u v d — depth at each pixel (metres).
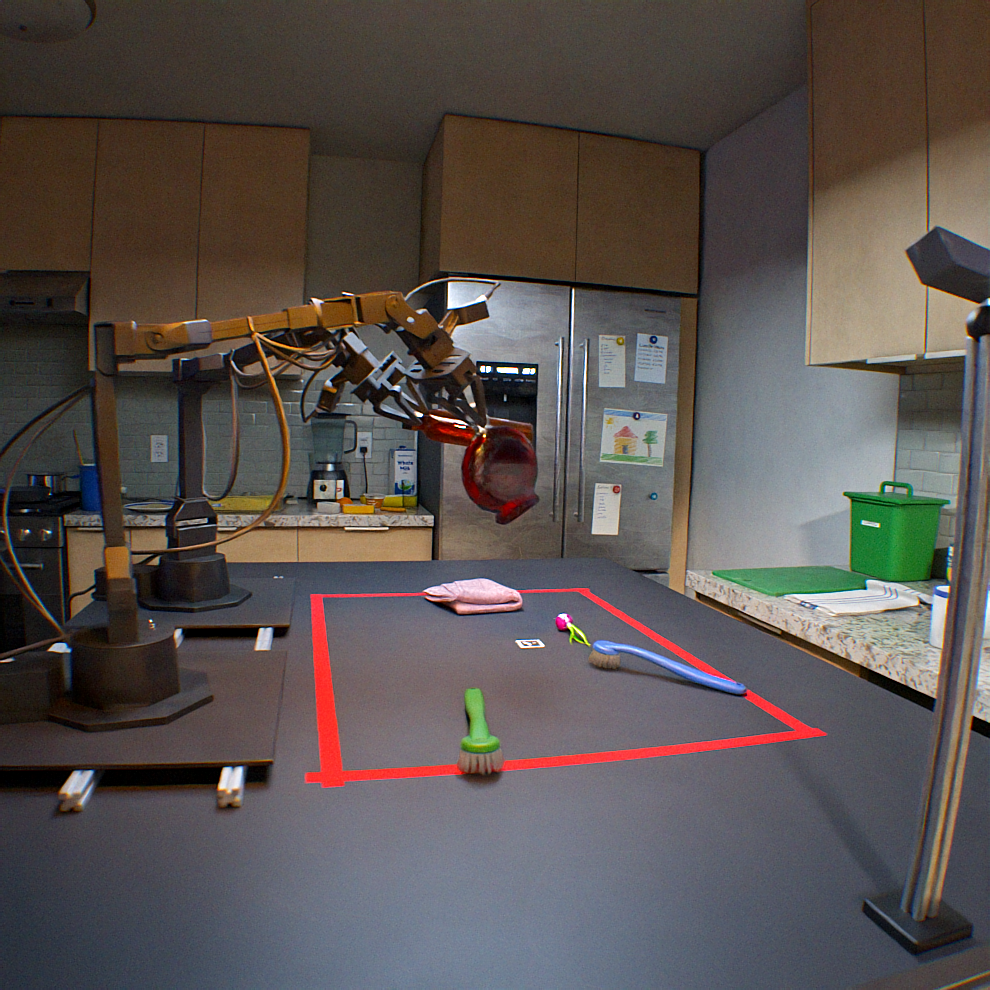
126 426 3.013
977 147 1.254
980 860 0.583
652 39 2.047
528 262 2.770
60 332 2.904
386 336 3.261
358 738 0.844
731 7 1.836
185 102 2.507
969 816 0.661
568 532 2.742
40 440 2.926
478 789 0.732
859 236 1.599
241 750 0.735
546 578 1.807
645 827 0.663
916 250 0.421
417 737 0.855
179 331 0.801
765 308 2.536
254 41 2.084
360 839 0.628
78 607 2.483
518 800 0.712
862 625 1.290
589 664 1.149
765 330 2.539
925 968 0.459
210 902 0.521
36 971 0.424
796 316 2.361
